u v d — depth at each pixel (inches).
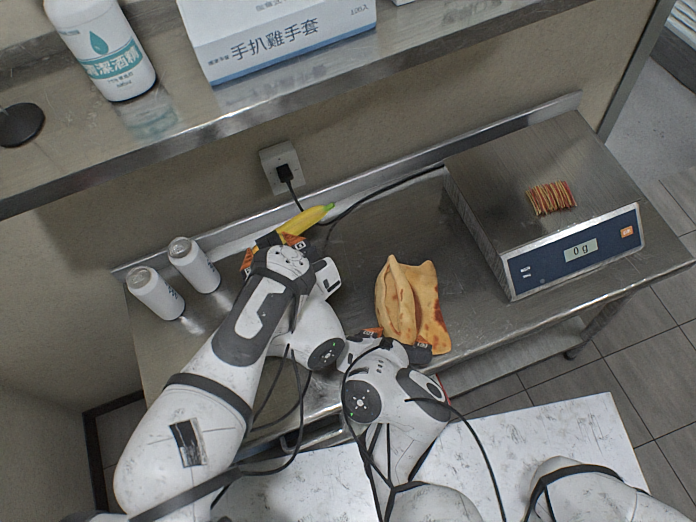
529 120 51.83
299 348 31.78
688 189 82.65
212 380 23.34
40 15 28.35
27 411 63.02
